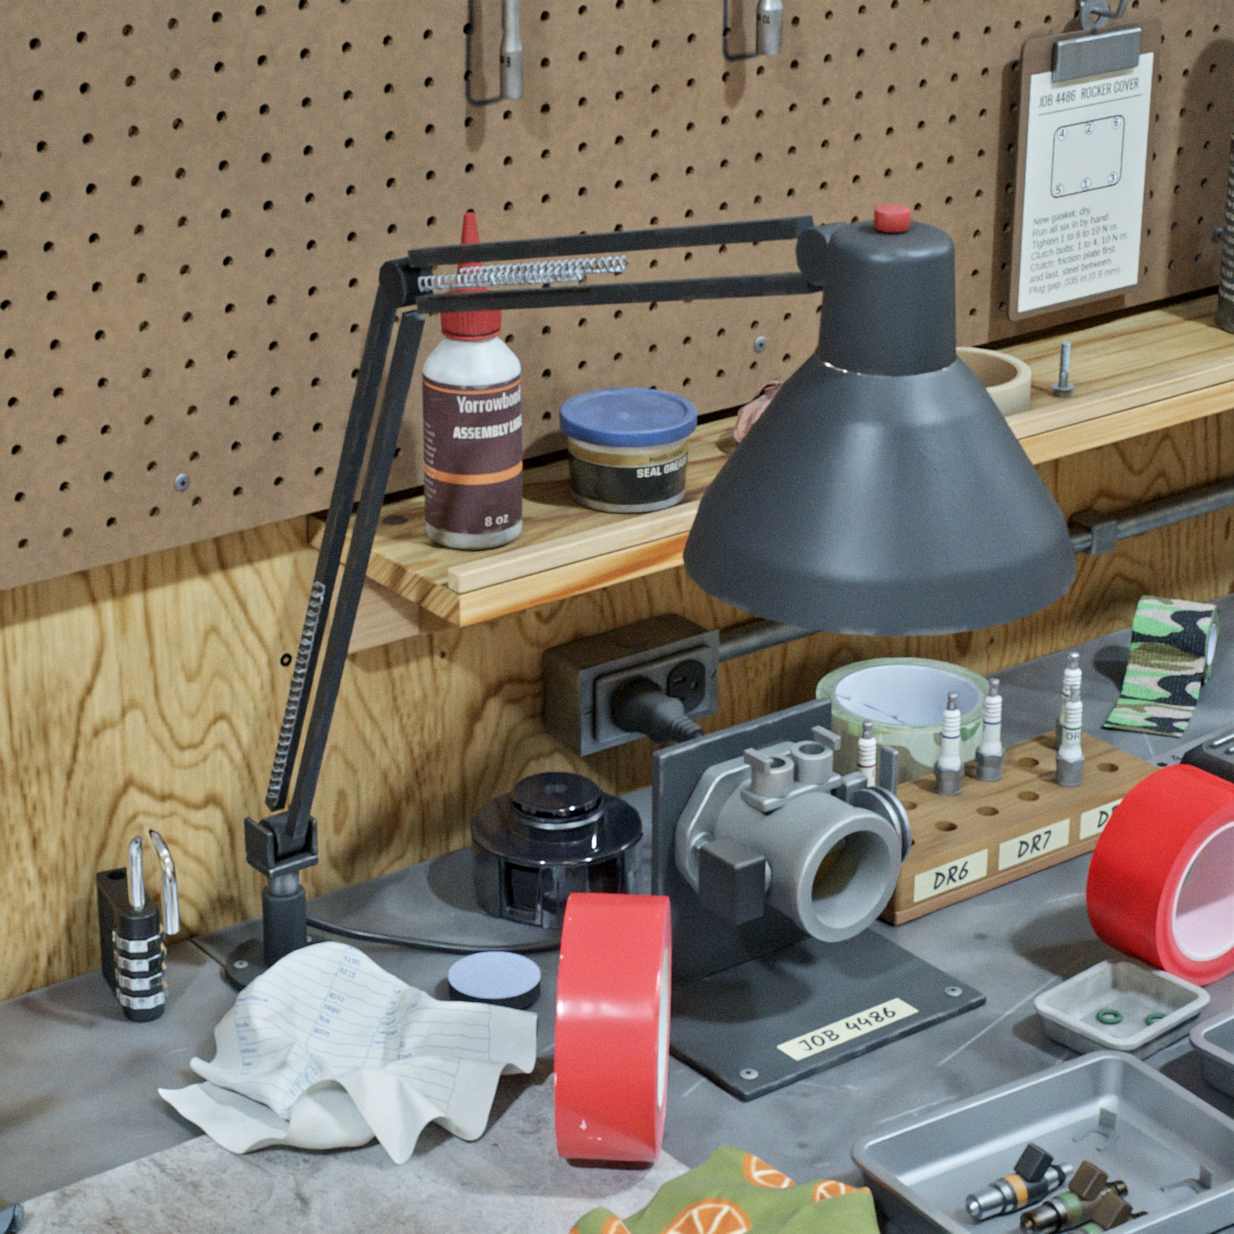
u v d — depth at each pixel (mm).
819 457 1200
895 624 1186
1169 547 2218
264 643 1765
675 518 1719
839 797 1714
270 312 1668
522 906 1816
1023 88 1932
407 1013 1644
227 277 1645
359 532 1573
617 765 1960
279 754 1673
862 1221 1486
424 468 1702
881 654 2073
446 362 1667
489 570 1651
